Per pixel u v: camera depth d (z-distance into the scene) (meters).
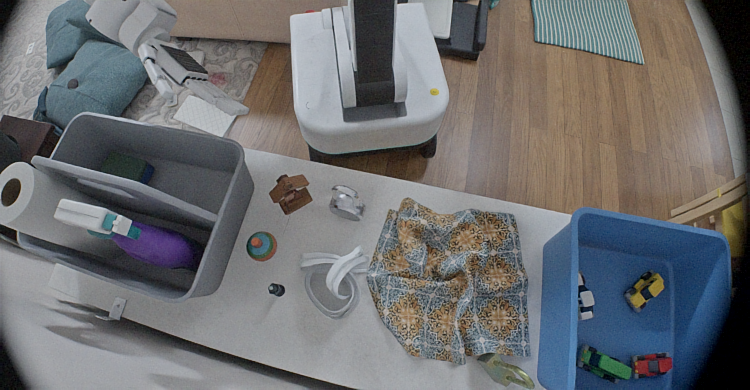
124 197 0.482
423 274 0.565
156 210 0.518
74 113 1.373
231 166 0.611
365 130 1.054
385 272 0.559
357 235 0.593
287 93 1.552
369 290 0.559
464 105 1.512
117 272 0.523
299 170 0.640
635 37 1.655
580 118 1.481
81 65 1.443
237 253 0.585
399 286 0.530
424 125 1.071
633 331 0.517
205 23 1.498
